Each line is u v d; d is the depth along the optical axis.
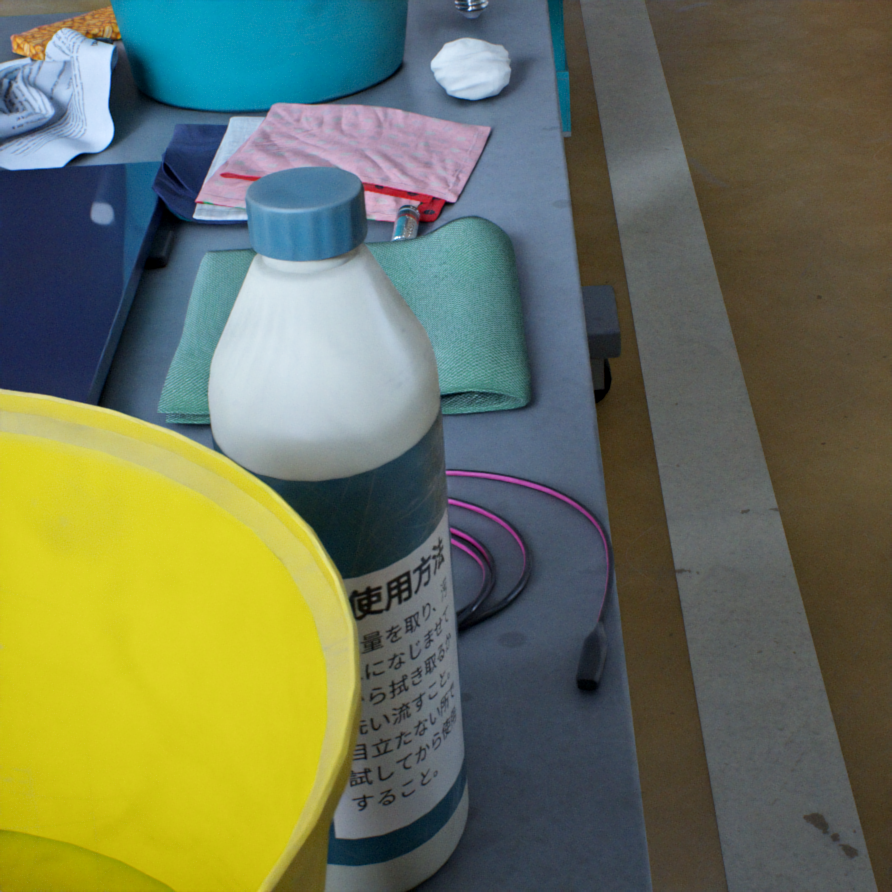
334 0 1.387
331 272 0.621
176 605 0.486
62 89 1.437
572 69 3.785
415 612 0.655
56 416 0.498
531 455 0.970
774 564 2.257
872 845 1.839
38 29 1.582
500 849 0.721
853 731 1.988
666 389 2.638
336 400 0.613
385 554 0.635
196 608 0.480
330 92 1.425
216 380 0.636
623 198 3.215
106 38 1.526
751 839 1.855
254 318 0.624
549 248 1.184
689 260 2.990
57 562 0.507
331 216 0.611
